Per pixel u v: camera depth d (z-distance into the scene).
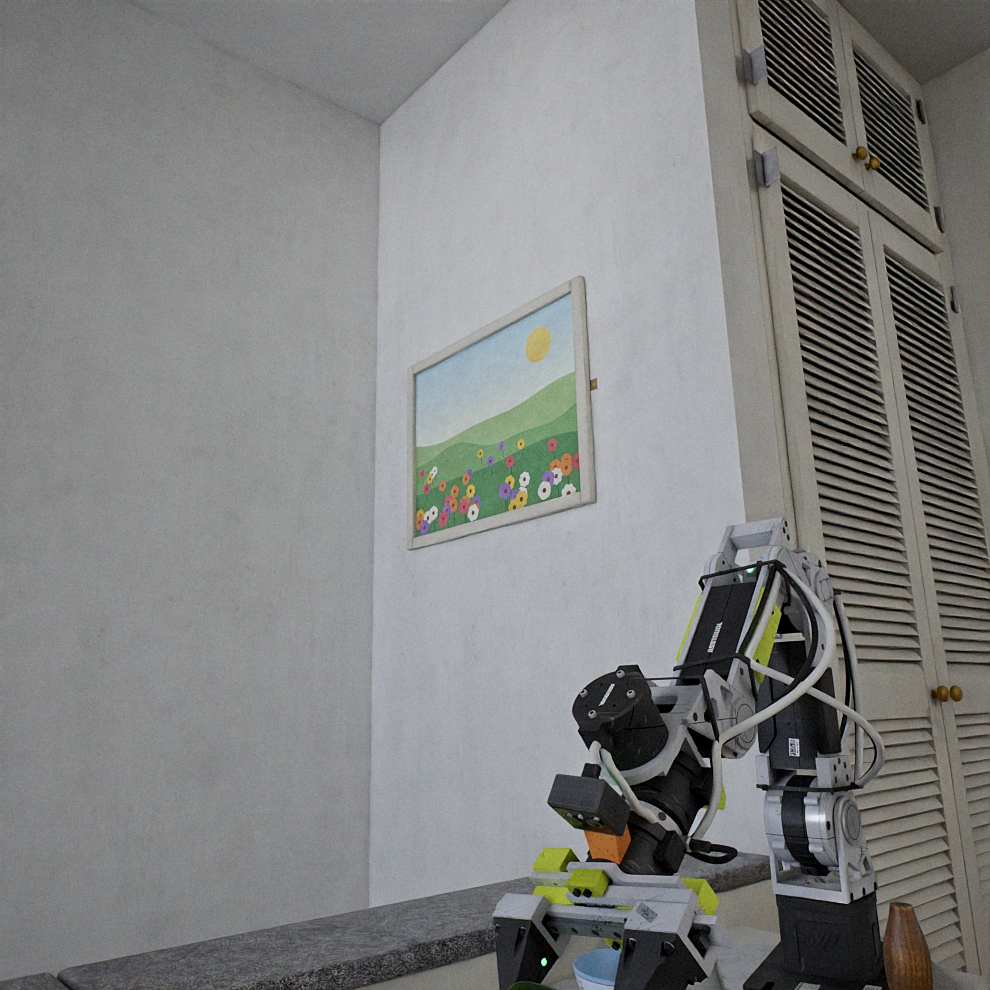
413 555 2.022
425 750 1.874
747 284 1.482
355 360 2.249
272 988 0.697
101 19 1.974
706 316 1.442
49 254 1.787
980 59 2.244
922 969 0.483
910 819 1.445
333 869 1.917
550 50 1.894
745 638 0.732
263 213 2.156
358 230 2.347
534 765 1.605
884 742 1.428
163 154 2.007
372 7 2.058
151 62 2.036
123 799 1.664
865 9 2.095
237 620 1.891
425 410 2.061
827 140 1.793
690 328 1.466
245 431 1.998
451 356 2.005
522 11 2.001
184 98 2.075
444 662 1.867
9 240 1.740
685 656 0.777
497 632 1.744
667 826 0.619
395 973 0.771
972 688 1.702
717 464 1.380
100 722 1.666
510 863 1.616
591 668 1.528
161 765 1.723
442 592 1.911
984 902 1.555
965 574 1.976
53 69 1.874
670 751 0.624
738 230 1.501
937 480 1.823
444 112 2.210
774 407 1.455
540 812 1.574
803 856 0.817
